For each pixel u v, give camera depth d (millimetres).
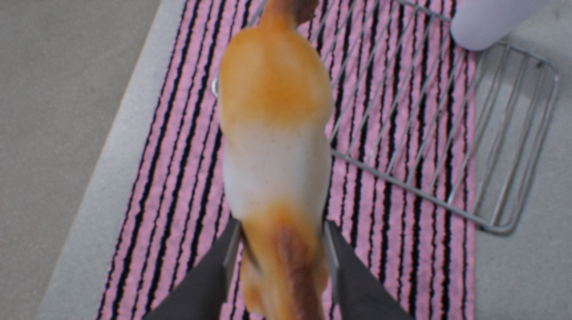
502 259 357
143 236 359
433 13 415
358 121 392
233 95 145
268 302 140
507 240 362
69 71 1414
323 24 426
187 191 371
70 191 1284
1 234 1243
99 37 1456
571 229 364
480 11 343
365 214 365
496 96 405
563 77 411
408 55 414
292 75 145
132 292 345
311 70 149
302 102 142
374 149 370
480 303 345
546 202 372
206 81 406
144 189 372
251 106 141
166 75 408
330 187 372
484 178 363
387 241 357
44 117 1361
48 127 1350
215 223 362
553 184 377
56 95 1386
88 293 348
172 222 363
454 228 361
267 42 150
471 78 406
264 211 147
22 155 1321
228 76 149
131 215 365
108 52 1437
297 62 148
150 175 376
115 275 349
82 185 1290
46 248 1230
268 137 143
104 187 377
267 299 141
